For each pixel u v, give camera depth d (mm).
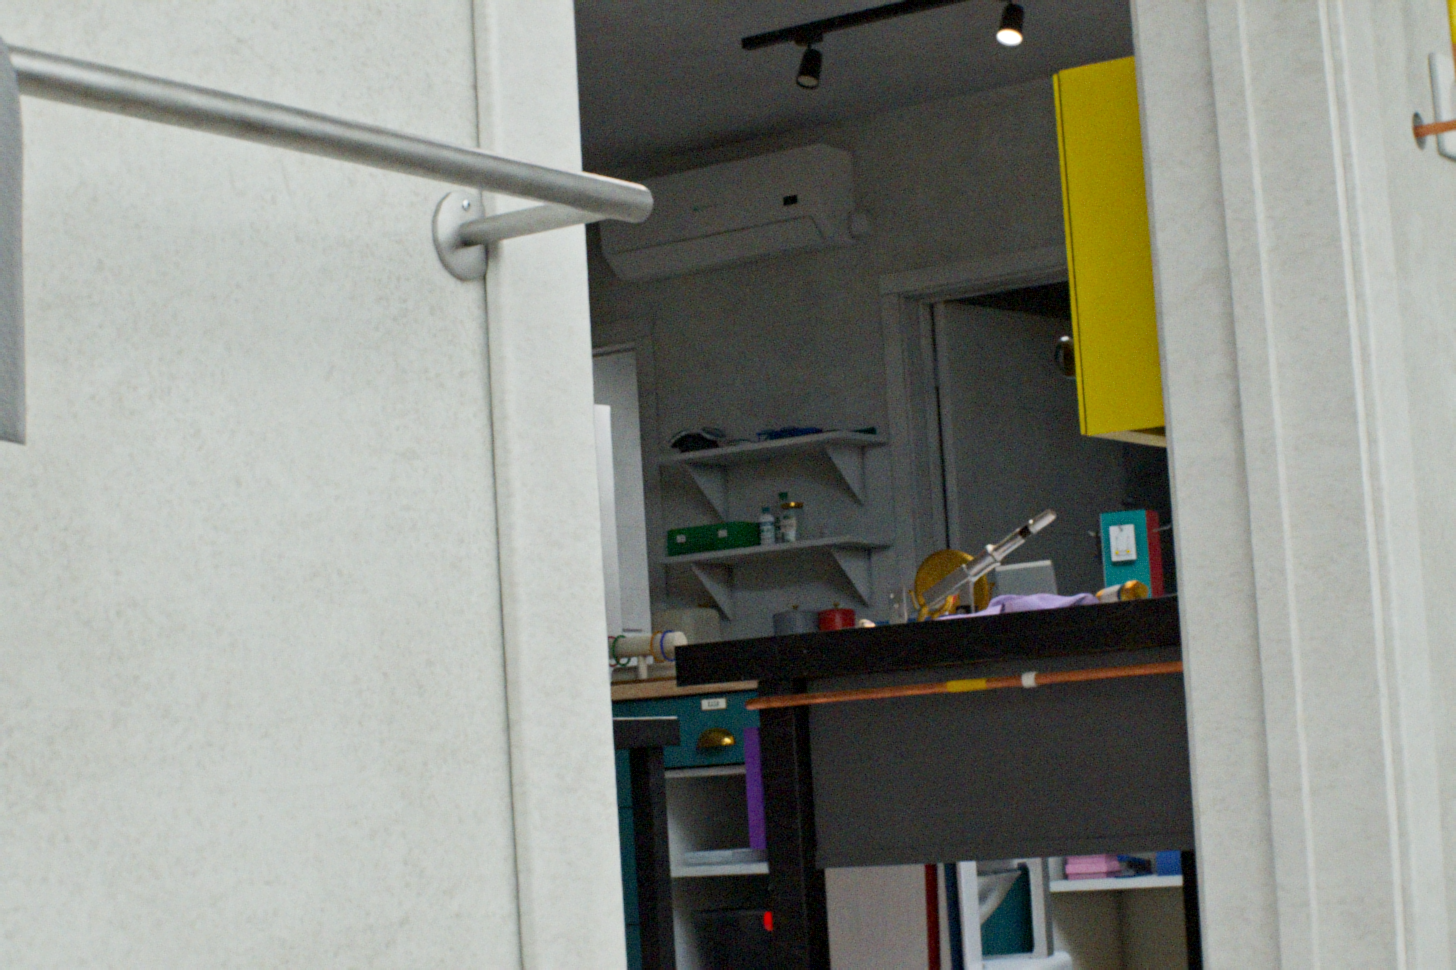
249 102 1035
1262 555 2138
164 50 1139
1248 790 2146
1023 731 2630
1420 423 2221
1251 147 2161
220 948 1110
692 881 6594
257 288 1169
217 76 1163
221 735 1124
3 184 911
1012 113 8380
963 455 8637
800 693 2758
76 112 1096
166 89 1000
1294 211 2151
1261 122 2170
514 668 1267
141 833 1083
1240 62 2169
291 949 1142
